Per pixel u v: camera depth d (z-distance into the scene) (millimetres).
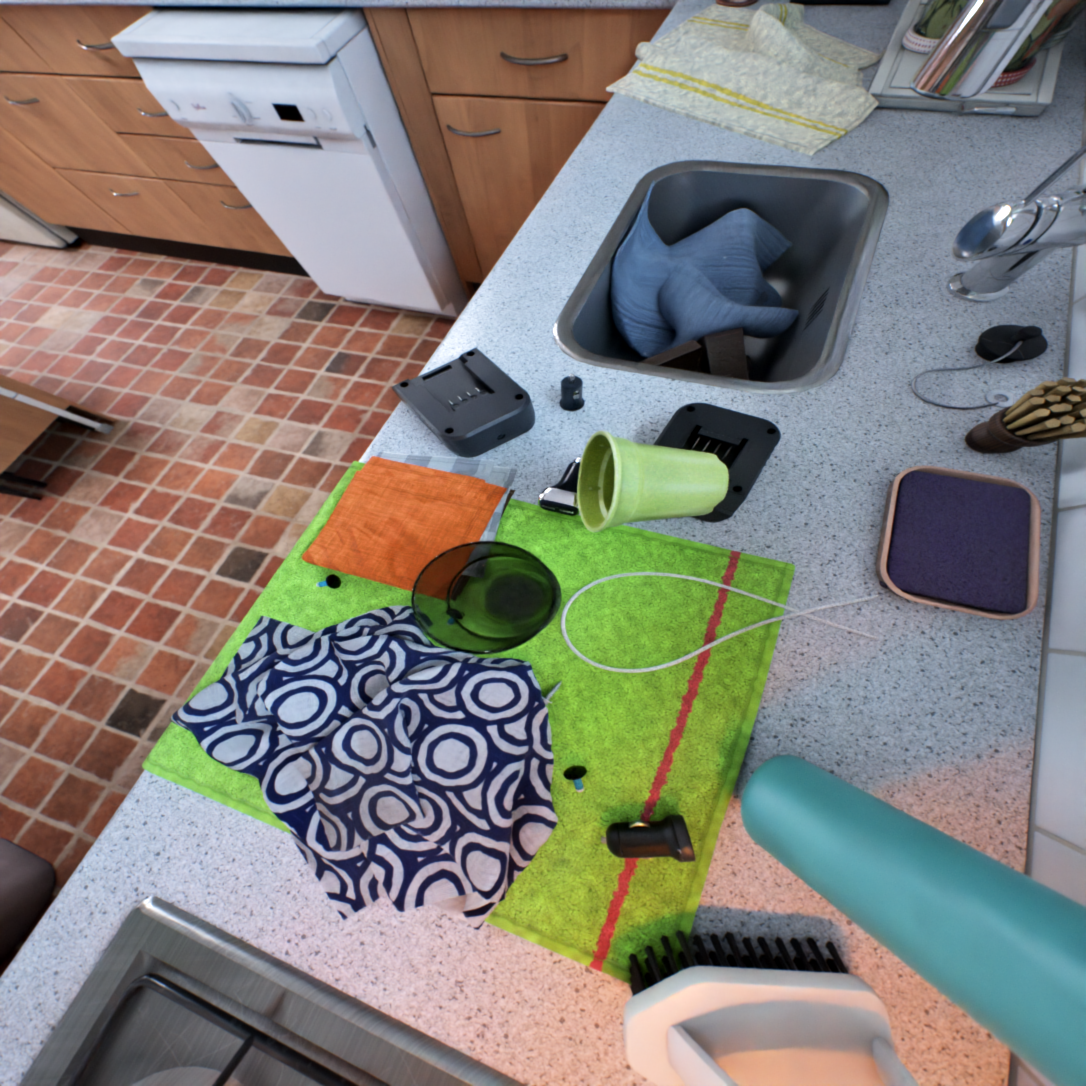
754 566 292
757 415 341
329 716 271
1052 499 295
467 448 328
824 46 522
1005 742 246
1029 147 428
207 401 1567
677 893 230
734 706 262
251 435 1489
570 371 375
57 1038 228
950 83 240
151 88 930
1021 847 228
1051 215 286
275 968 234
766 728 259
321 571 320
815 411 338
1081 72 465
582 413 357
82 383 1664
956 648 266
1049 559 282
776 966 205
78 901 258
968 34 223
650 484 218
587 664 278
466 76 864
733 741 255
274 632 305
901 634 272
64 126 1285
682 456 231
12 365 1737
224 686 280
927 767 245
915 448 318
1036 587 263
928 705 256
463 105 920
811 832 185
